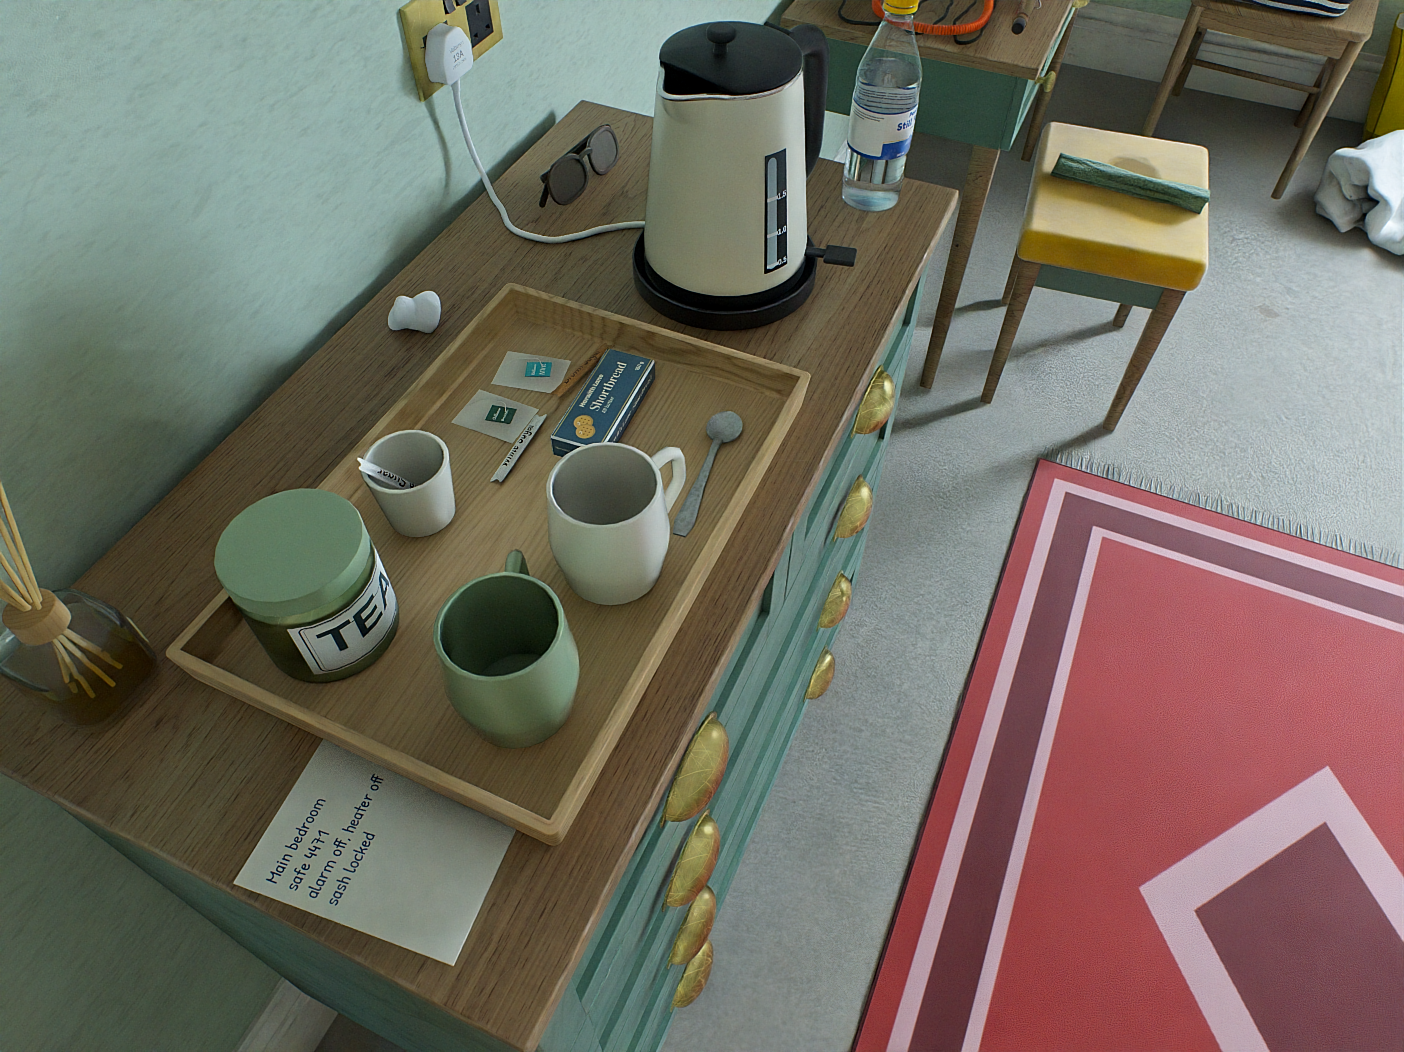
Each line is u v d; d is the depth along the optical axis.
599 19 1.192
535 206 1.027
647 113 1.400
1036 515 1.971
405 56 0.896
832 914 1.482
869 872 1.522
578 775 0.589
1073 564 1.894
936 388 2.212
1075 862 1.528
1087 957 1.439
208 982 1.096
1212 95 3.057
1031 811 1.579
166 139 0.696
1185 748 1.651
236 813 0.610
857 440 1.046
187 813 0.610
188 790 0.619
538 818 0.572
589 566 0.650
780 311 0.902
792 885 1.509
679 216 0.840
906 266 0.965
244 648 0.675
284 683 0.658
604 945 0.701
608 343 0.877
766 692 1.050
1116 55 3.104
